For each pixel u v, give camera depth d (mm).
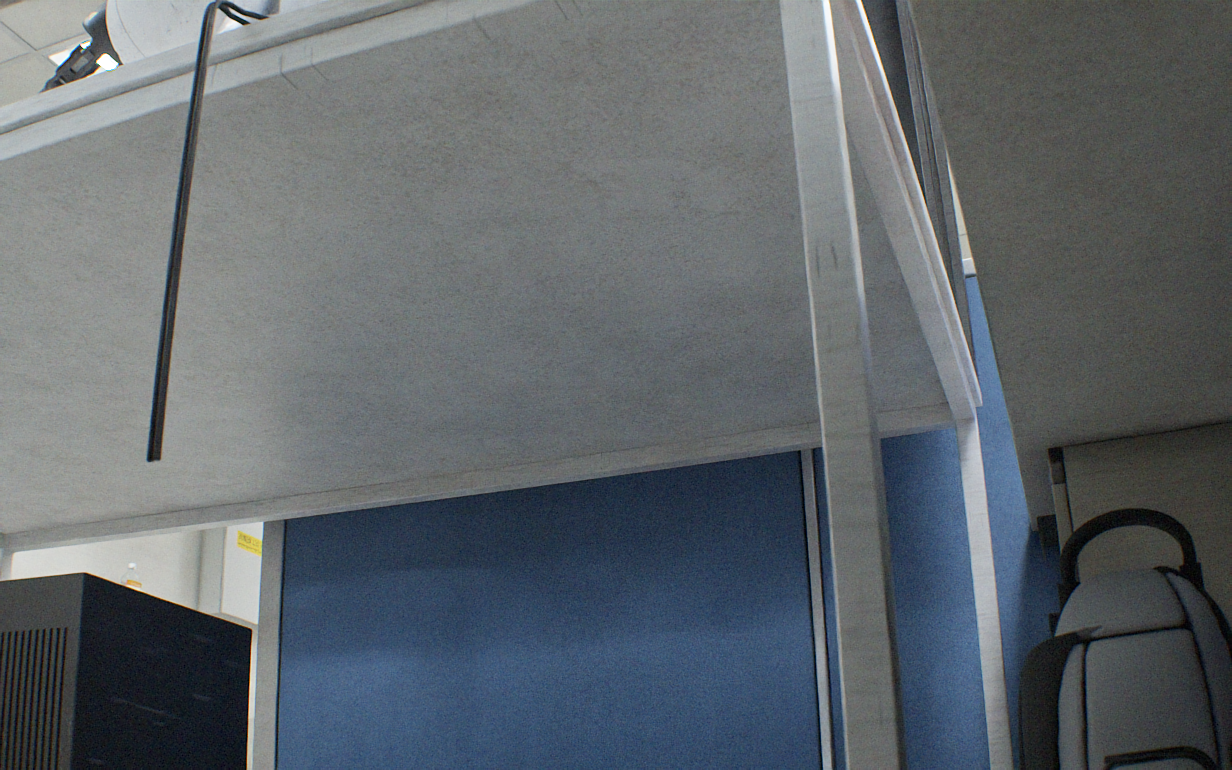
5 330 1614
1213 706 890
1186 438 1597
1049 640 978
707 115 1232
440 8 1050
